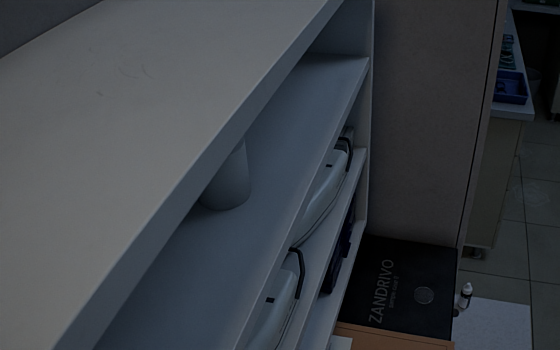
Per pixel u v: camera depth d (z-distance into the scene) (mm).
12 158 219
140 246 175
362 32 704
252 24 342
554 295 2295
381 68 1011
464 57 942
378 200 1217
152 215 180
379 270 1159
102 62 305
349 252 848
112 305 162
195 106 246
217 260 405
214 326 351
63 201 189
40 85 285
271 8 370
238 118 245
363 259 1191
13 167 212
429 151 1092
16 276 157
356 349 865
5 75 305
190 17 366
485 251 2576
